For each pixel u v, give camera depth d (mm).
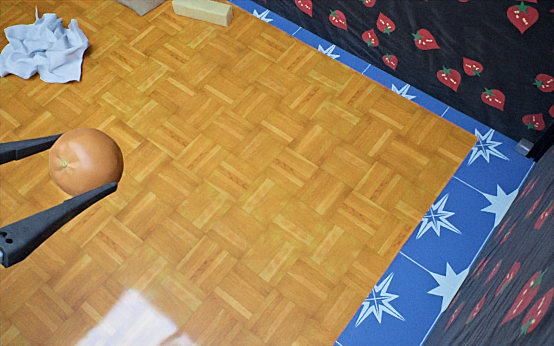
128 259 715
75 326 669
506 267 436
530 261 360
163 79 888
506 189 749
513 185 752
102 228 742
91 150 393
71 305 684
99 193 389
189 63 906
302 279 689
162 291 688
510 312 319
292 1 906
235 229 732
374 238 715
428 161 778
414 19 748
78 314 677
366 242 713
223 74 888
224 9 929
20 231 334
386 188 756
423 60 797
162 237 730
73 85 890
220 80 881
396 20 773
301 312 665
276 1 936
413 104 836
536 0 602
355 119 825
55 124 847
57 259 720
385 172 771
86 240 733
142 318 670
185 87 877
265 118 834
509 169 767
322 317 661
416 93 851
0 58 911
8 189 784
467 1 666
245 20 957
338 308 666
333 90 859
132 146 816
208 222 740
